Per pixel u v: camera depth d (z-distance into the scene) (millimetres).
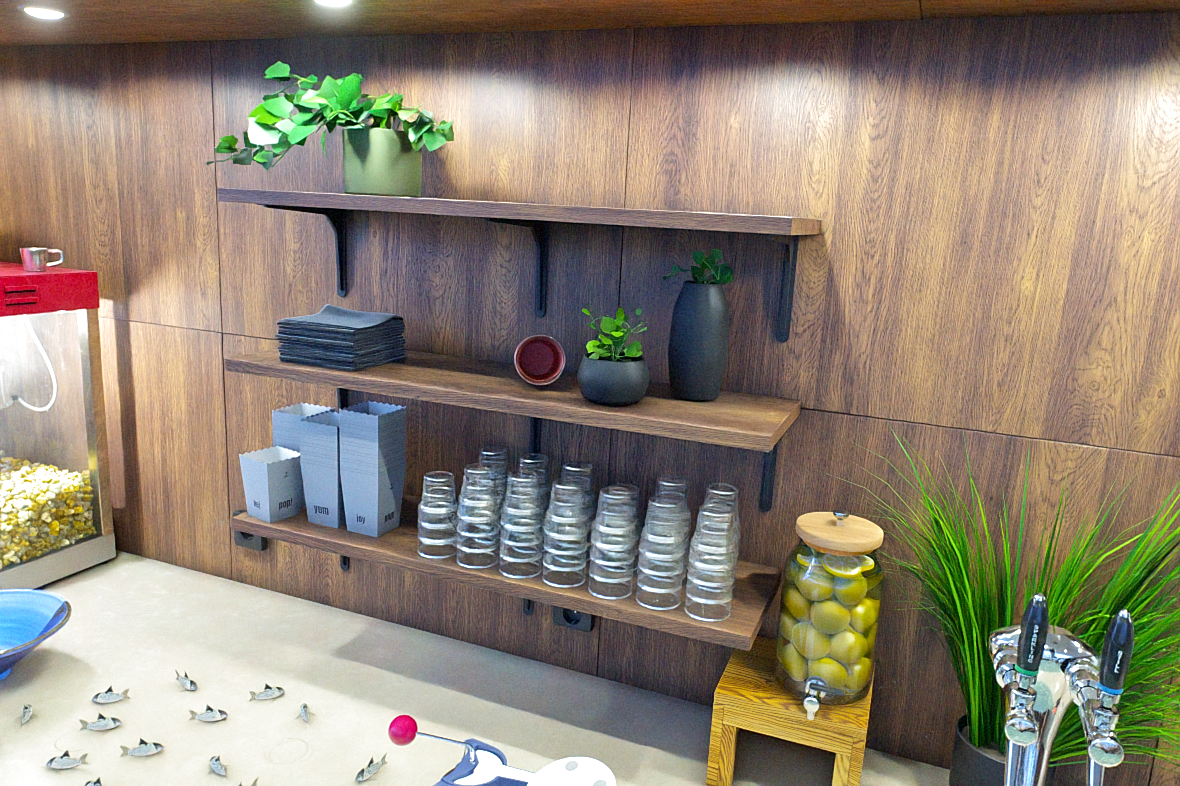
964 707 1462
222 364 1959
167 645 1759
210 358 1969
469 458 1751
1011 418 1353
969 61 1287
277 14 1511
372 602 1917
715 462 1552
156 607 1916
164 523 2124
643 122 1491
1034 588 1356
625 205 1530
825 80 1368
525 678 1707
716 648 1618
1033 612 944
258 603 1960
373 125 1560
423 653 1781
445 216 1672
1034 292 1309
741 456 1532
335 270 1793
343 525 1632
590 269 1577
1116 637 916
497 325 1671
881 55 1331
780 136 1409
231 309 1919
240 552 2044
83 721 1461
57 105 2009
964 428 1382
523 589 1418
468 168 1634
